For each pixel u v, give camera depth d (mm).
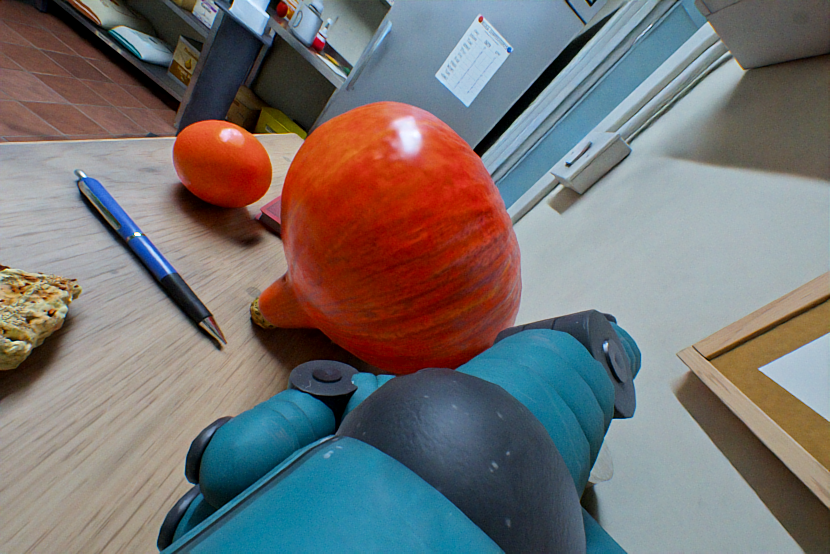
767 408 147
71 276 148
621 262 308
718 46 397
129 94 1797
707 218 262
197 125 215
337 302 135
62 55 1641
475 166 136
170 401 140
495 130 1935
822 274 162
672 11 1075
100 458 114
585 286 326
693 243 257
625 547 165
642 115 440
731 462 155
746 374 162
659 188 337
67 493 104
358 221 120
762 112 293
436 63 1421
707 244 246
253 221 268
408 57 1423
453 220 121
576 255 376
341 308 136
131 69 1985
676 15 1079
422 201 120
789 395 145
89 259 159
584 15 1290
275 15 1679
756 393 154
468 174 130
